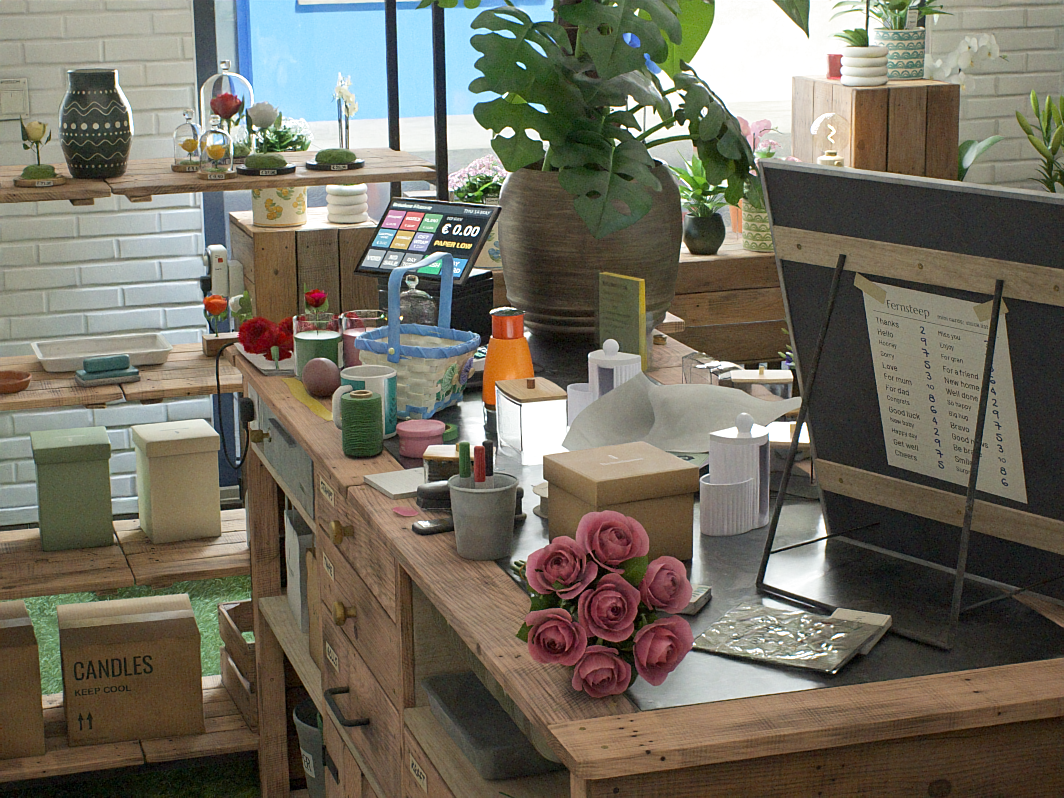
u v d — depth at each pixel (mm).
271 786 3987
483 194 5458
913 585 2510
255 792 4226
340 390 3151
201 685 4200
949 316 2382
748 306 5614
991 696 2170
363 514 2865
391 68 4349
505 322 3196
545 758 2604
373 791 3067
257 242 5324
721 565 2592
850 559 2608
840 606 2442
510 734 2725
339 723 3258
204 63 5673
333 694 3151
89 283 5687
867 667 2254
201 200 5723
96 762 4097
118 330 5735
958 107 5753
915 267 2383
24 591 3985
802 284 2543
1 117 5519
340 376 3192
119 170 3998
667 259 3809
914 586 2506
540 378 3138
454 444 3162
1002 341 2337
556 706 2160
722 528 2703
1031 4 6305
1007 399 2367
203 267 5765
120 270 5702
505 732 2732
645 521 2578
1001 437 2398
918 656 2283
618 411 3160
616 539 2180
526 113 3624
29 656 4078
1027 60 6340
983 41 6007
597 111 3679
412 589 2798
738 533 2711
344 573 3124
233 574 4095
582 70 3563
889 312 2451
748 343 5636
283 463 3532
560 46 3827
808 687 2201
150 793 4235
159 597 4398
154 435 4239
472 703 2821
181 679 4189
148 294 5736
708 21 4149
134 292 5725
